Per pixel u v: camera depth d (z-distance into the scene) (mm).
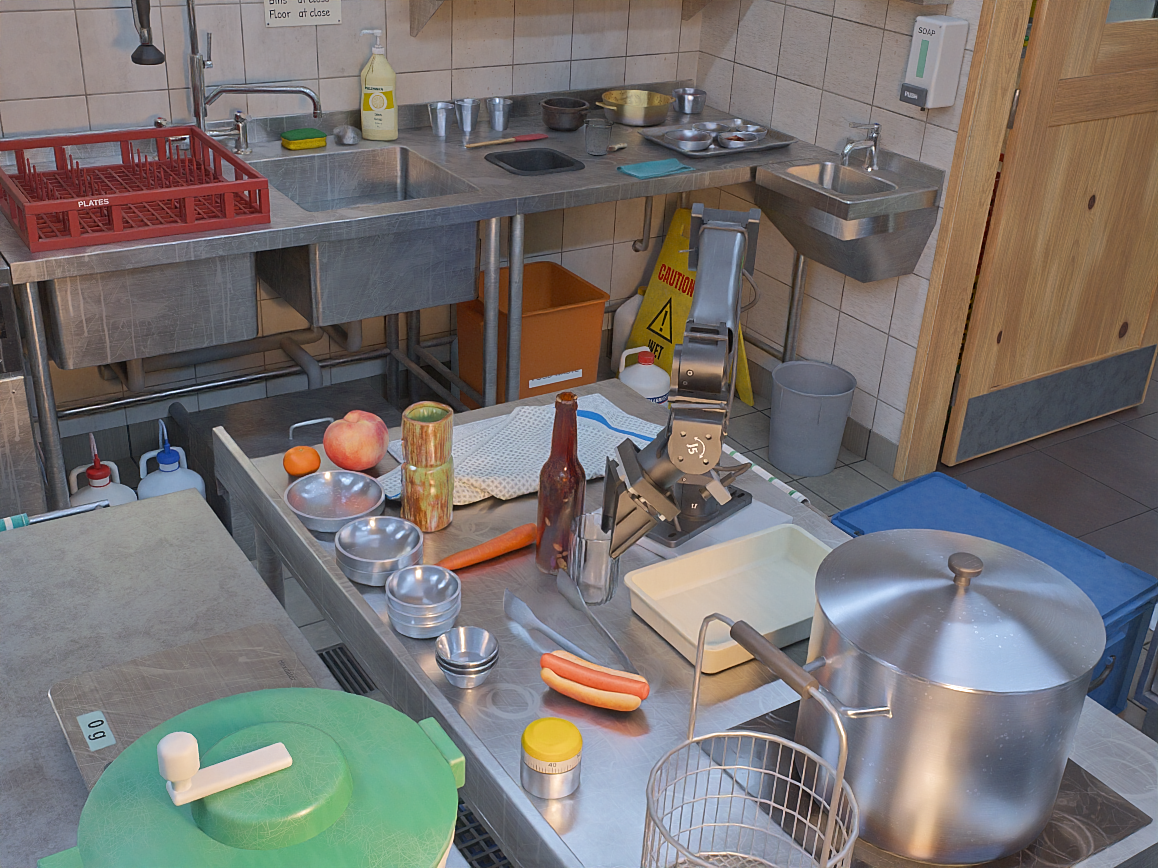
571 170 3346
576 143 3598
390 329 3822
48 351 2836
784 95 3813
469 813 2079
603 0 3840
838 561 1299
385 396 3994
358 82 3530
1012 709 1147
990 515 2936
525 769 1299
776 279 4014
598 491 1864
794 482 3687
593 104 3950
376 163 3463
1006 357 3743
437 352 4038
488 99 3747
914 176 3432
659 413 2103
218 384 3596
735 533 1751
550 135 3661
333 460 1853
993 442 3869
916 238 3422
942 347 3565
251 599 1582
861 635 1190
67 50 3103
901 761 1194
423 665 1484
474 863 1984
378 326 3883
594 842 1253
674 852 1247
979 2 3165
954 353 3606
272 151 3361
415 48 3580
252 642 1457
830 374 3780
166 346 2878
